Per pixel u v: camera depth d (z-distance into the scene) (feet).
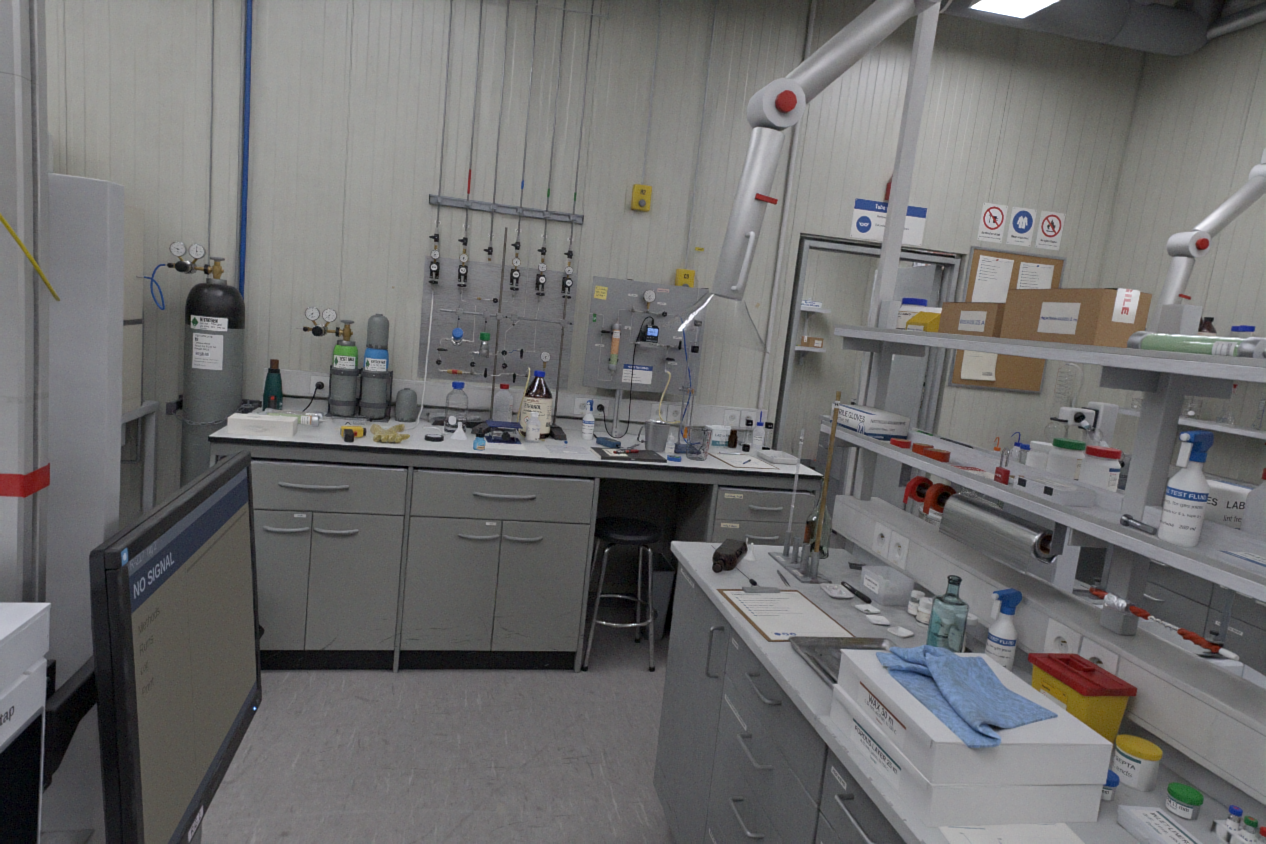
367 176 12.369
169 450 12.404
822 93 13.631
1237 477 12.425
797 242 13.950
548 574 11.260
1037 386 15.336
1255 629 9.574
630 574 13.974
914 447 6.861
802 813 5.154
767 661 5.603
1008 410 15.328
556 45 12.639
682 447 12.686
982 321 5.992
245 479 3.444
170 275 12.034
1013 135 14.465
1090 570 13.875
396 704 10.237
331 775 8.676
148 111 11.659
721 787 6.572
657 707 10.858
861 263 23.694
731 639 6.586
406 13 12.137
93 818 3.096
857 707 4.531
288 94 11.982
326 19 11.935
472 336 13.057
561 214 13.038
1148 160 14.466
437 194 12.615
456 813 8.256
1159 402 4.953
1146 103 14.624
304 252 12.353
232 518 3.249
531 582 11.227
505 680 11.157
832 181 13.908
